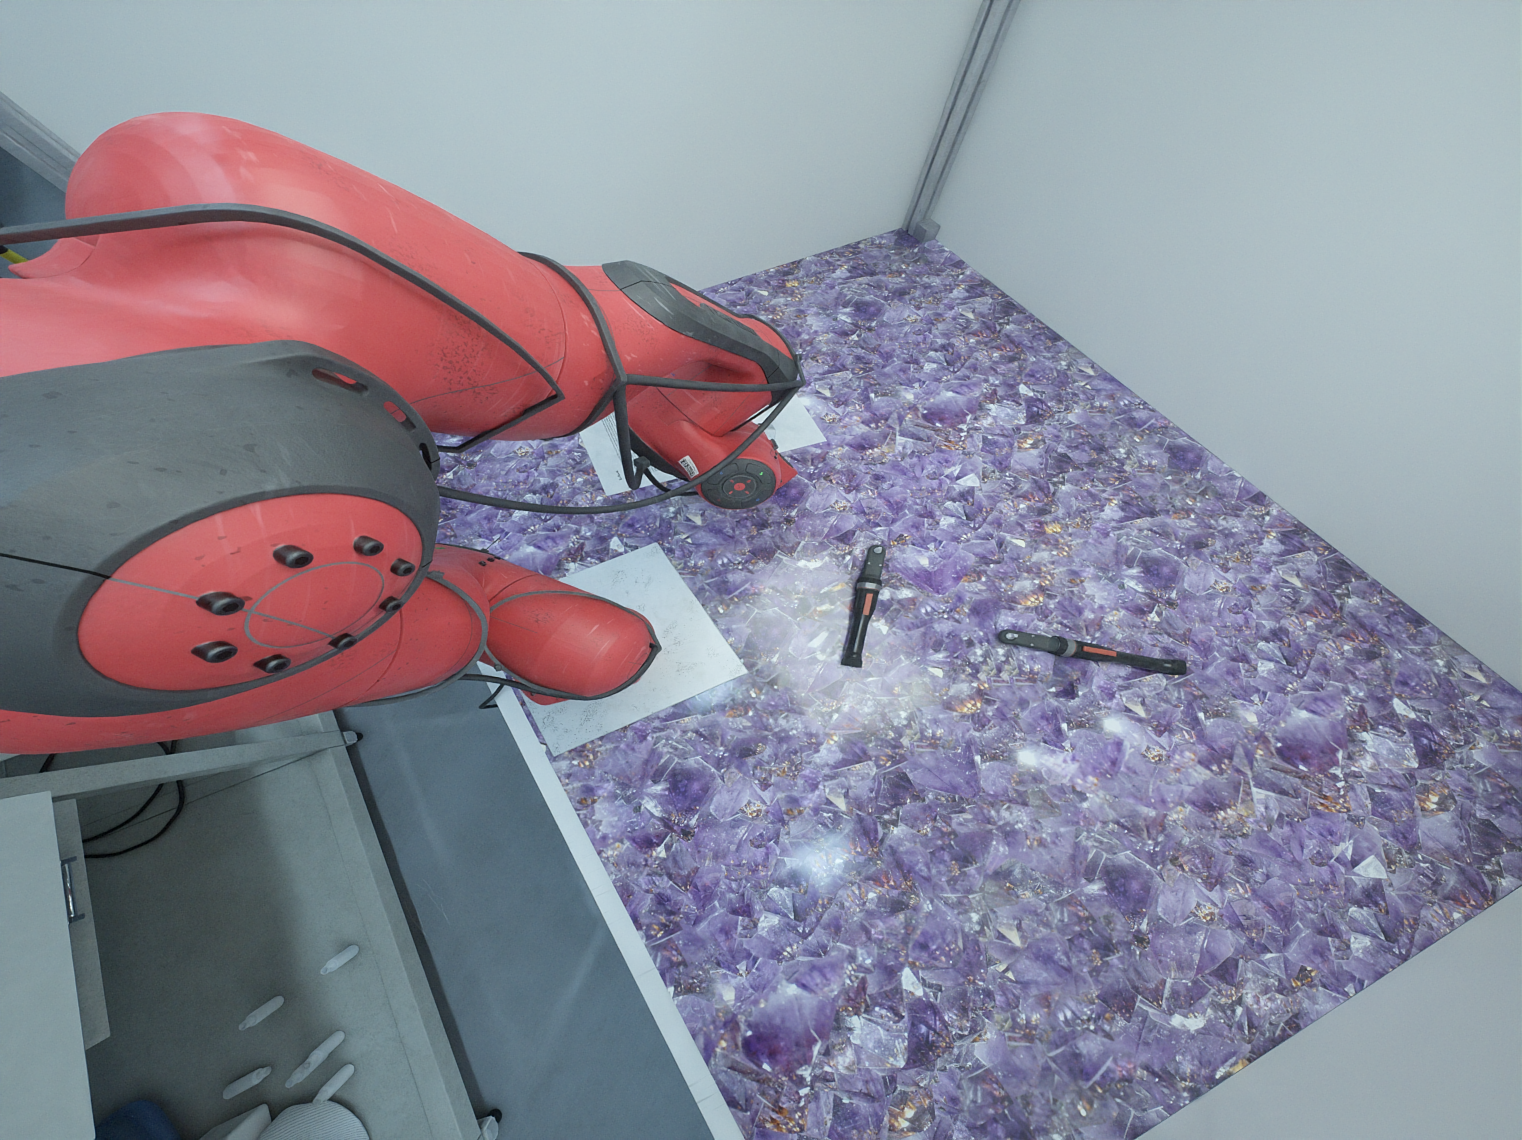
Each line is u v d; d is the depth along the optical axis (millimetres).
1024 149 853
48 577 79
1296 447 778
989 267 1041
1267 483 842
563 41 599
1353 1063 532
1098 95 727
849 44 730
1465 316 569
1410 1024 543
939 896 636
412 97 592
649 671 740
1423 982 576
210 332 118
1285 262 667
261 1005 1096
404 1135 1012
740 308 1037
